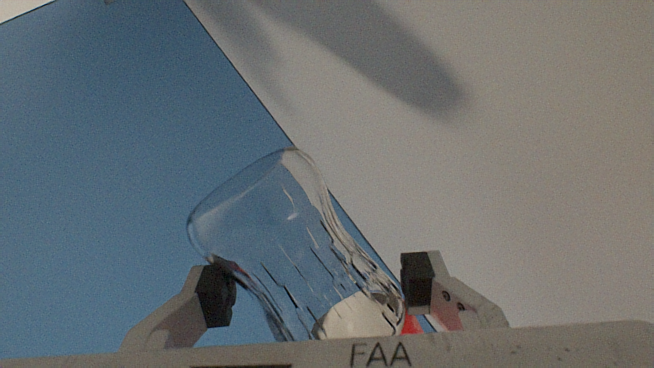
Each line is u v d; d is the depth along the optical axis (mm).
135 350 123
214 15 431
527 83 146
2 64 454
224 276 154
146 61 473
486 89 164
